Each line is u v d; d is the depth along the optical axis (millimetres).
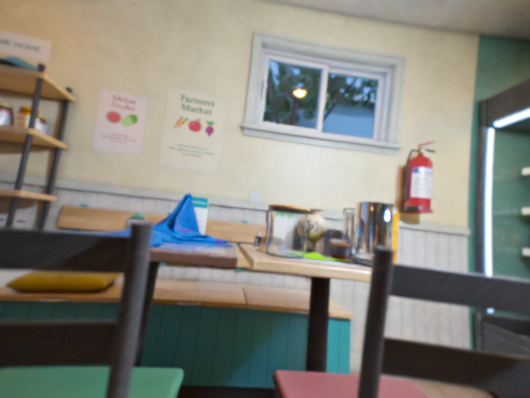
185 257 714
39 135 1547
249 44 2018
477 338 1945
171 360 1358
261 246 981
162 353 1356
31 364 324
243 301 1430
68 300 1306
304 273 740
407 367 386
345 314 1455
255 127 1913
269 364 1411
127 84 1879
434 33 2207
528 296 392
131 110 1861
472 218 2086
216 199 1848
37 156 1766
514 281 393
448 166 2109
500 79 2231
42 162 1766
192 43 1965
